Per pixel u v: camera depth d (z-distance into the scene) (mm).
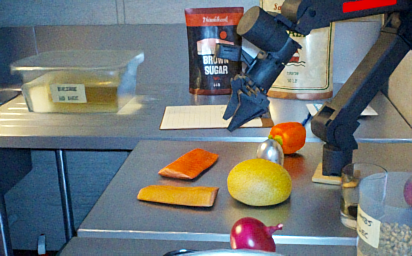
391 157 1234
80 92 1600
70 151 2162
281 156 1143
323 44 1678
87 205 2229
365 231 716
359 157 1239
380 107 1626
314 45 1677
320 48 1680
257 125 1473
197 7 1934
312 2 969
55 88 1606
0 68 2068
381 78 1076
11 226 2299
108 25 1972
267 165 1027
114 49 1997
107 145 1445
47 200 2242
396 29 1071
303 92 1718
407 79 1516
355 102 1070
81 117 1608
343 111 1059
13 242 2323
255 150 1301
